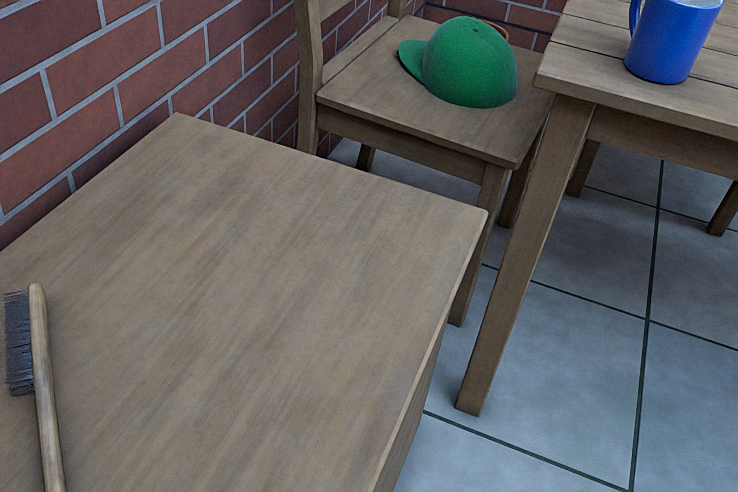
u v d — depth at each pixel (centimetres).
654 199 183.4
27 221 81.8
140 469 57.1
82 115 85.0
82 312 69.2
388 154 187.1
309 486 57.4
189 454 58.5
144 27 91.0
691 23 71.6
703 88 77.4
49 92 78.3
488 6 225.0
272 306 72.3
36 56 74.7
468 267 129.7
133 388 63.0
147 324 68.8
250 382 64.8
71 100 82.2
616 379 135.1
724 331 148.2
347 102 118.7
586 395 131.4
